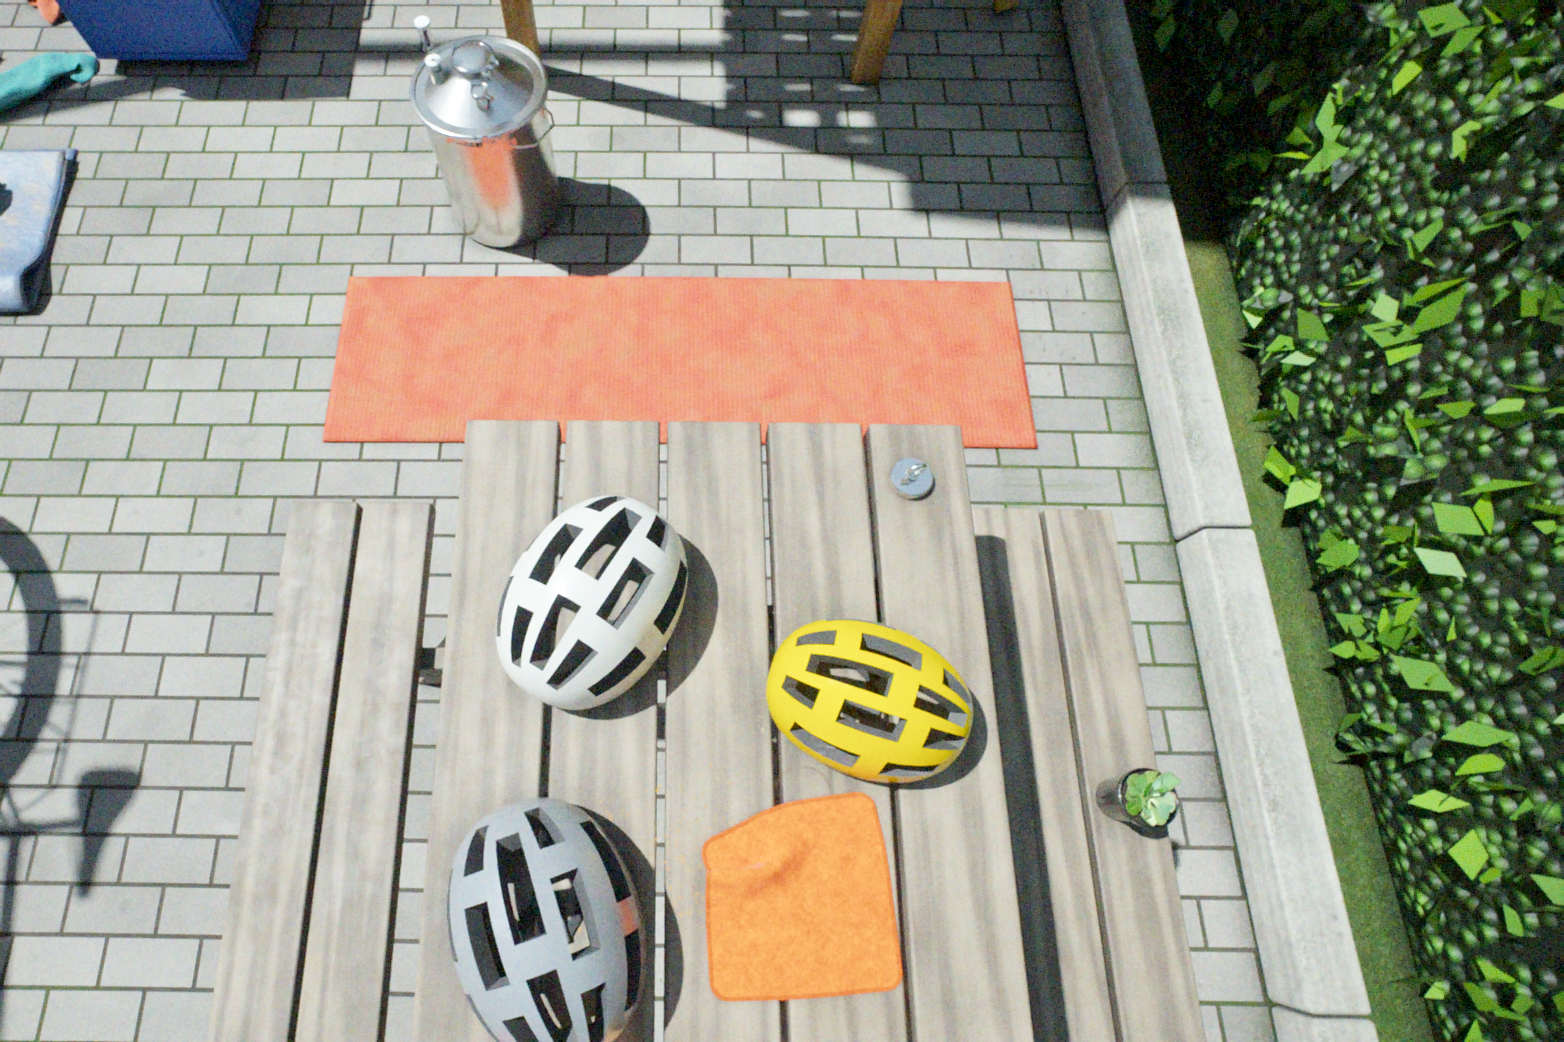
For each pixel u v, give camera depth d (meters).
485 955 0.764
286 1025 1.112
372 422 1.892
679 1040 0.841
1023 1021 0.845
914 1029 0.850
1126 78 2.093
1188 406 1.785
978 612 0.986
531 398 1.910
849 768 0.876
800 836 0.901
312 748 1.232
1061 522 1.344
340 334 1.969
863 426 1.884
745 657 0.970
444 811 0.915
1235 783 1.595
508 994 0.733
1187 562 1.748
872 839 0.902
